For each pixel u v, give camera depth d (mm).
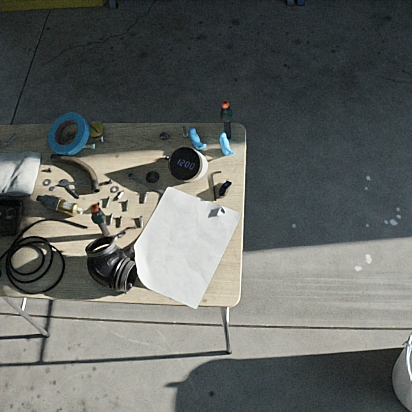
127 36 2782
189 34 2756
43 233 1419
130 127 1576
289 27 2738
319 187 2250
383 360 1877
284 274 2069
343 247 2108
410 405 1725
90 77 2652
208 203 1430
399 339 1910
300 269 2074
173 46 2719
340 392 1833
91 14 2895
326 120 2422
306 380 1863
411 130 2367
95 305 2054
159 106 2524
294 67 2595
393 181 2241
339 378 1858
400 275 2032
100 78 2643
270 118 2446
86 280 1344
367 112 2431
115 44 2758
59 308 2056
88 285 1336
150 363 1930
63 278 1350
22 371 1939
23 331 2017
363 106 2450
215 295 1303
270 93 2521
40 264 1368
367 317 1961
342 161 2307
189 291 1312
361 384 1841
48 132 1589
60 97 2599
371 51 2621
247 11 2819
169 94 2557
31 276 1358
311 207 2205
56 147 1523
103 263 1261
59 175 1508
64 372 1930
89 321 2023
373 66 2570
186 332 1980
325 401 1822
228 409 1831
